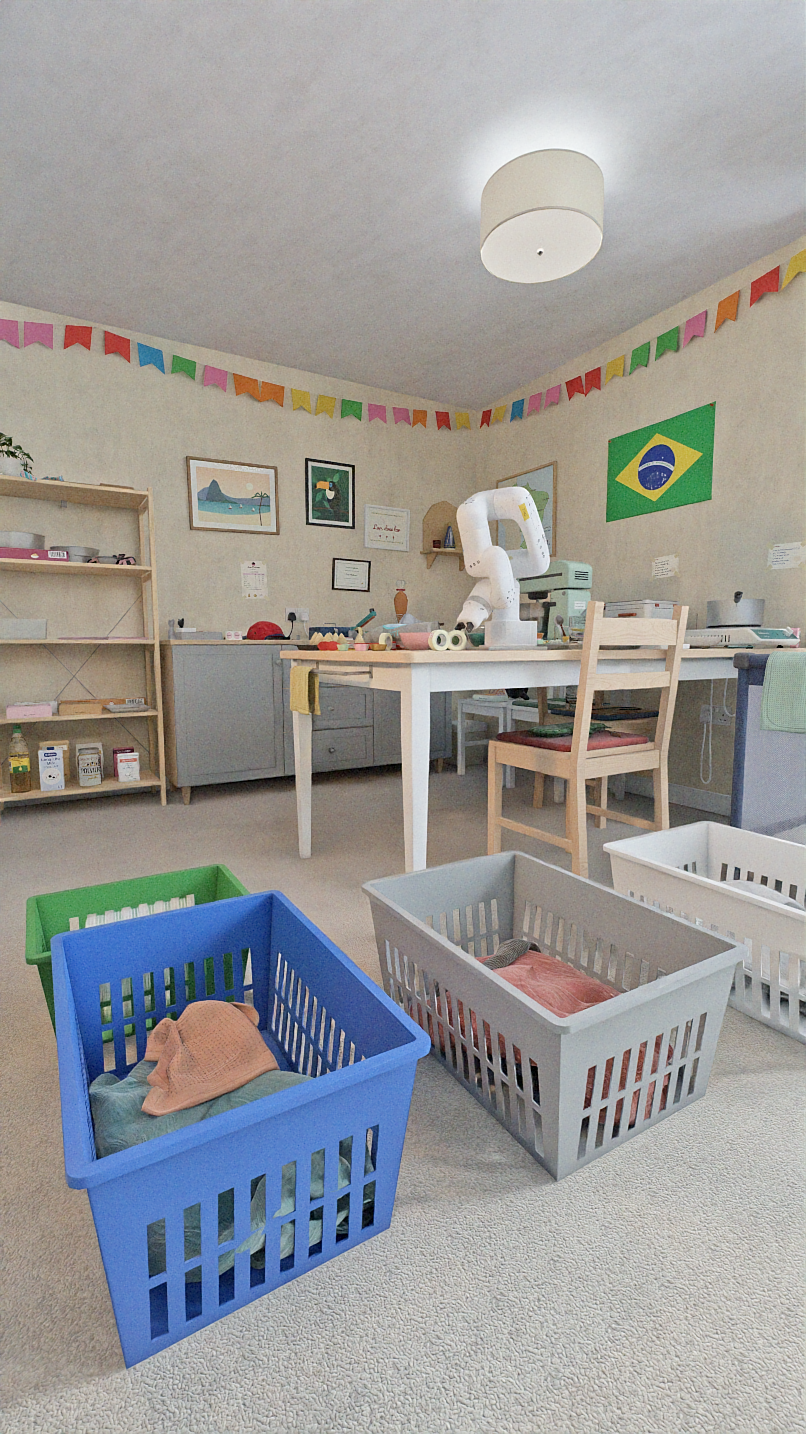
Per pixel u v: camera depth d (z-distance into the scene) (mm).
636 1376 657
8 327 2856
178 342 3234
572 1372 661
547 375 3622
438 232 2390
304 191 2173
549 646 2032
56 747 3012
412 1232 820
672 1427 614
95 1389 648
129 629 3236
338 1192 768
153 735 3341
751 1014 1291
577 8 1554
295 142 1962
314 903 1876
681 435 2910
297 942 1141
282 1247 742
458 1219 838
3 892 1971
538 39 1633
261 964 1249
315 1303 732
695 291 2795
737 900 1275
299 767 2231
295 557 3651
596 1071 891
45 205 2236
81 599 3113
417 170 2079
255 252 2507
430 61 1693
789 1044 1203
